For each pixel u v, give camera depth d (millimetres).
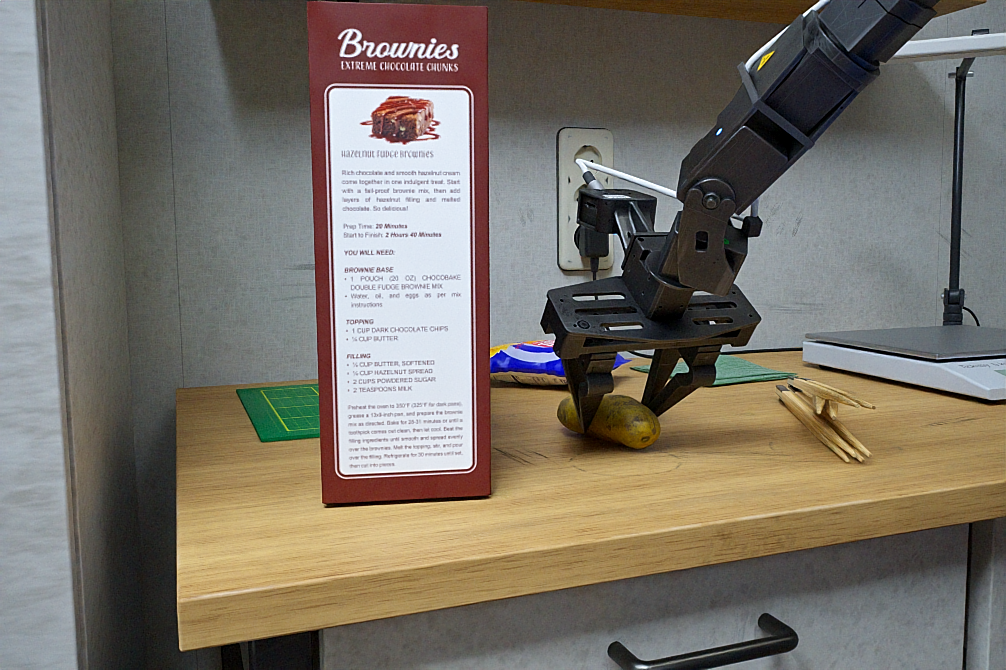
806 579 530
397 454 509
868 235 1247
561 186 1067
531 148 1058
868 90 1224
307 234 975
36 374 399
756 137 479
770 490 533
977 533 594
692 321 621
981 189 1313
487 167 498
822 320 1233
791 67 460
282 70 950
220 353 955
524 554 438
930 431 685
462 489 517
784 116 477
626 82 1094
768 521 489
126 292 917
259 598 394
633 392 870
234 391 903
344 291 494
